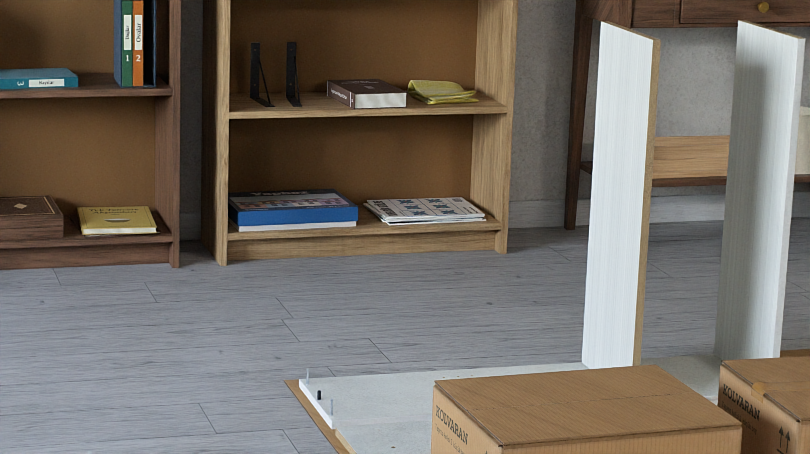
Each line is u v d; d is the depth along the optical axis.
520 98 5.645
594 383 3.353
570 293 5.046
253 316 4.746
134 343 4.500
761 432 3.348
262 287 5.004
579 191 5.767
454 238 5.422
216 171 5.200
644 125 4.017
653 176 5.494
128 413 4.029
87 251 5.132
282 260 5.274
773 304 4.202
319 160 5.495
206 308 4.800
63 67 5.229
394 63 5.492
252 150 5.433
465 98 5.355
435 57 5.522
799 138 5.617
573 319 4.814
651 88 3.986
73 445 3.835
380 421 3.987
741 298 4.347
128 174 5.348
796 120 4.099
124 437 3.889
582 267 5.308
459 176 5.628
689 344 4.640
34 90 4.961
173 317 4.715
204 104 5.325
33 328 4.588
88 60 5.243
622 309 4.163
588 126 5.726
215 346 4.499
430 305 4.893
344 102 5.266
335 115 5.187
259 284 5.031
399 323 4.730
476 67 5.556
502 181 5.381
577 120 5.643
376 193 5.567
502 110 5.320
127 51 5.026
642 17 5.331
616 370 3.429
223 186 5.145
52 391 4.149
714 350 4.488
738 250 4.352
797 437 3.218
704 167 5.561
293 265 5.227
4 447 3.812
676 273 5.280
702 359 4.449
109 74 5.238
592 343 4.332
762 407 3.342
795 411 3.245
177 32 5.014
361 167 5.536
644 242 4.064
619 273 4.171
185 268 5.160
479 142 5.555
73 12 5.202
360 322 4.727
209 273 5.119
